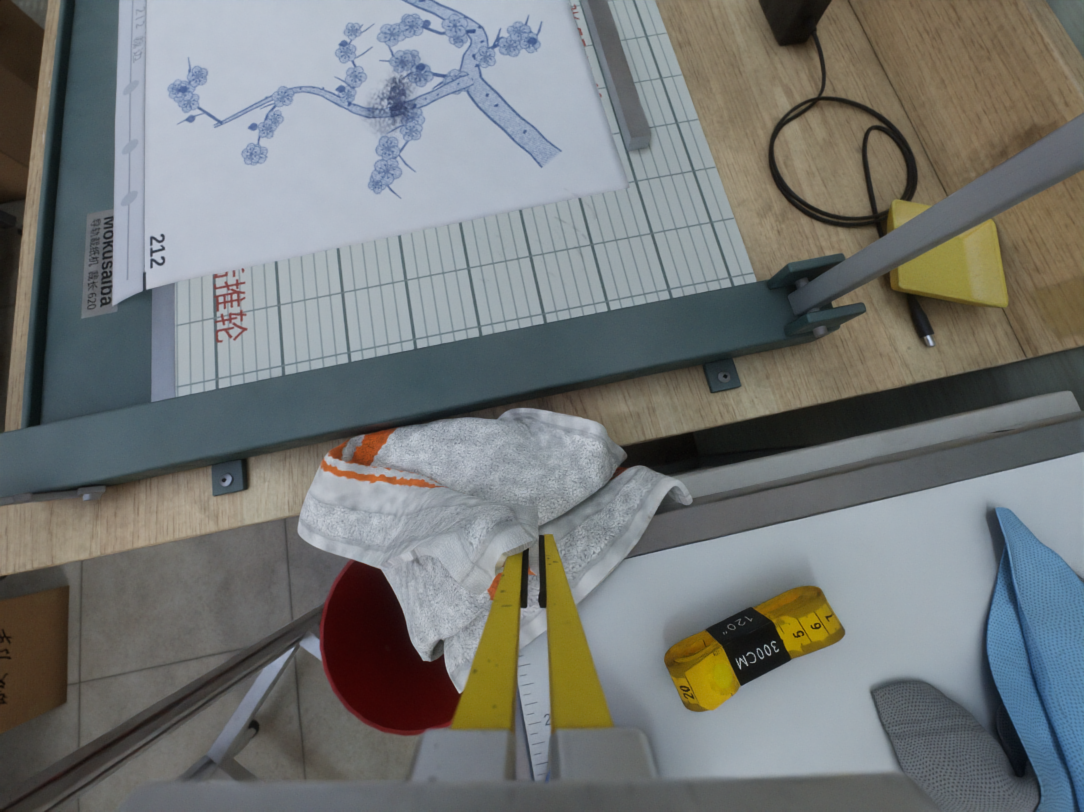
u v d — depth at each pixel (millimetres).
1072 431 232
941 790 185
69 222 310
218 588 1022
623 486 239
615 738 61
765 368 293
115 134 327
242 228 295
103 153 324
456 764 57
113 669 982
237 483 272
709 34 361
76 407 278
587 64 326
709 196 299
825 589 215
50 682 943
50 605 976
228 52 331
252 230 295
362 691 609
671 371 293
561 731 62
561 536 217
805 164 331
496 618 93
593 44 331
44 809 405
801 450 262
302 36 334
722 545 220
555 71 325
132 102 326
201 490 276
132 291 288
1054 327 273
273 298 283
